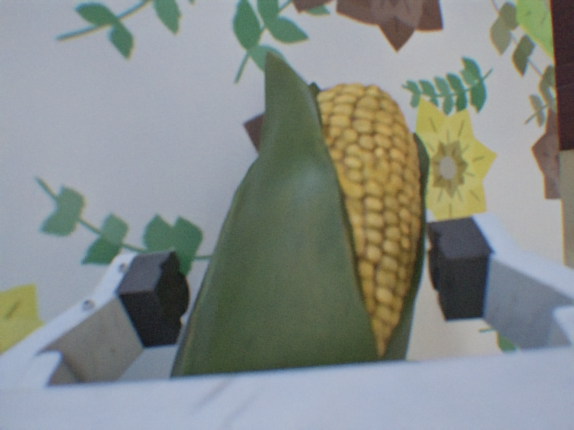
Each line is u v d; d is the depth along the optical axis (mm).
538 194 215
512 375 52
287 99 107
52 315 119
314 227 96
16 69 116
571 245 408
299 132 103
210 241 140
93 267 124
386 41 173
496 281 85
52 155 120
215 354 97
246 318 95
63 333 84
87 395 61
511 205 205
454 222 96
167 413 55
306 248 95
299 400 54
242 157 145
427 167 129
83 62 124
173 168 135
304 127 102
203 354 99
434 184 183
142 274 99
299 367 89
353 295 92
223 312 100
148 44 132
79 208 123
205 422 53
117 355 96
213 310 102
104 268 126
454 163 189
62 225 121
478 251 86
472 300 91
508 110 205
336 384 55
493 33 202
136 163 130
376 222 100
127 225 129
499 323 89
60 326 86
